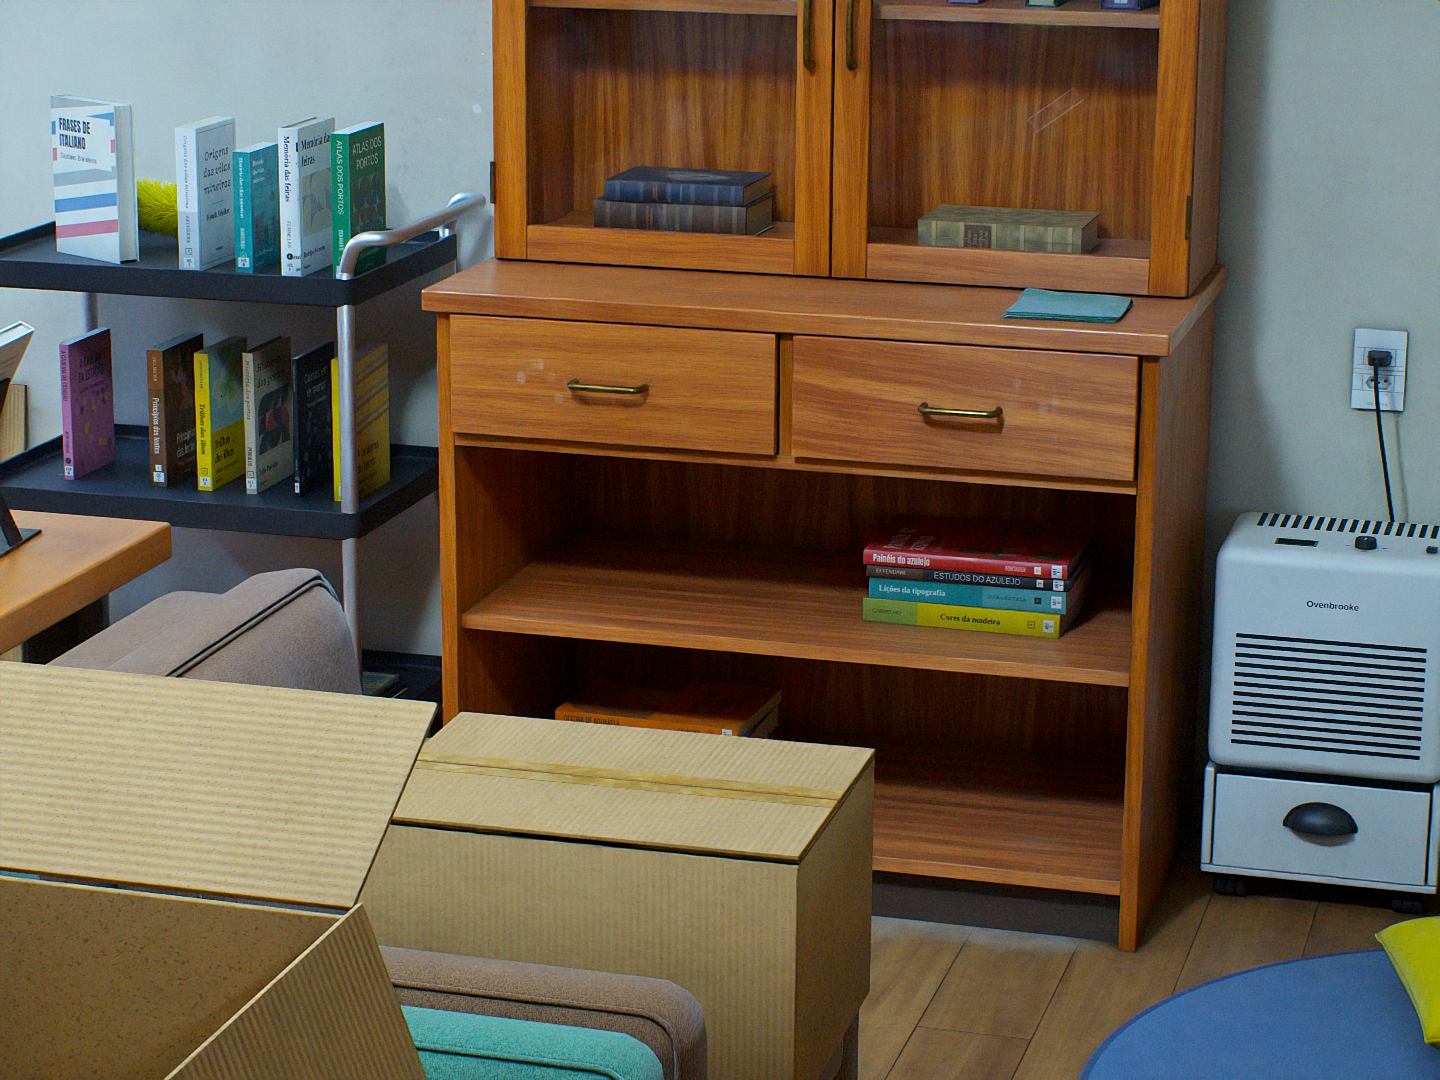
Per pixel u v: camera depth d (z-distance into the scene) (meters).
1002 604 4.567
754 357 4.392
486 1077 2.668
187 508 4.772
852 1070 3.363
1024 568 4.534
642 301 4.426
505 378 4.499
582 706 4.816
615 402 4.463
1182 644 4.699
